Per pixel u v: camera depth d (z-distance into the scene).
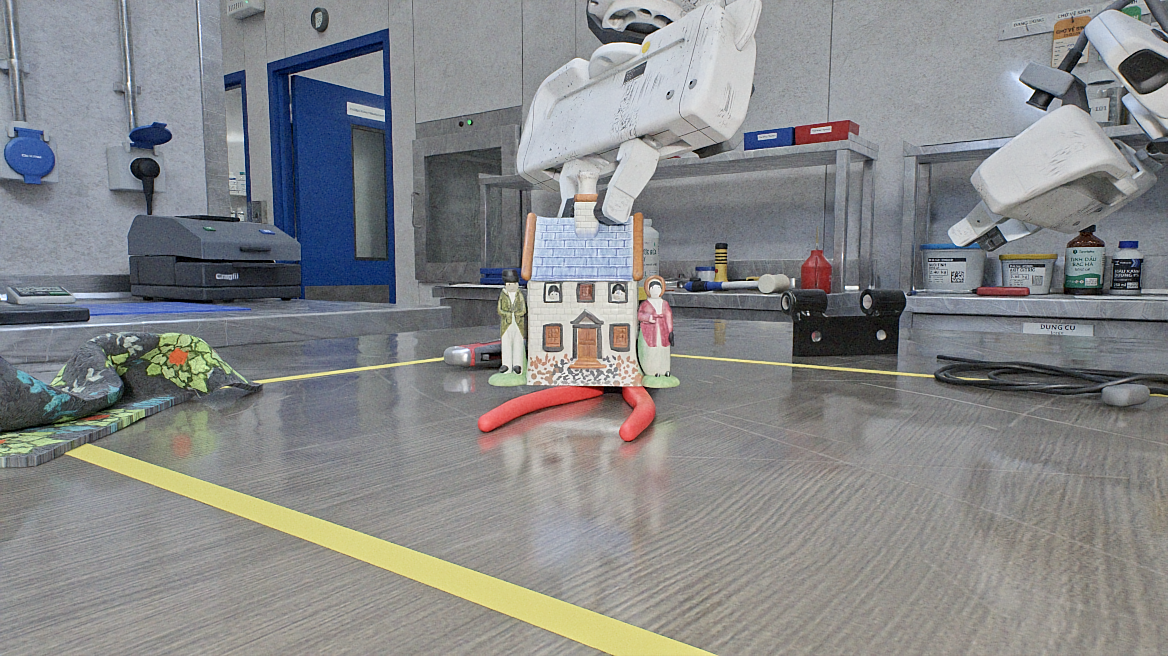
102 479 0.289
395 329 1.182
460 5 3.363
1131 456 0.330
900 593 0.188
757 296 1.949
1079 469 0.307
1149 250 1.943
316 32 4.020
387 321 1.169
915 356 0.702
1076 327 1.648
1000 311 1.706
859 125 2.177
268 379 0.544
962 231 0.605
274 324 1.018
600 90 0.492
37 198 1.408
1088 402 0.462
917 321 1.840
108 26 1.488
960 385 0.526
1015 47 2.089
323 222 4.545
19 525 0.239
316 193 4.498
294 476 0.291
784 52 2.478
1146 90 0.503
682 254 2.757
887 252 2.320
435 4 3.459
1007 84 2.104
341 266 4.661
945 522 0.241
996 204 0.530
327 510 0.250
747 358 0.681
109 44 1.490
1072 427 0.388
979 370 0.601
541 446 0.339
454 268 3.453
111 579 0.197
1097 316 1.600
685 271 2.668
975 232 0.598
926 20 2.217
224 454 0.326
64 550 0.217
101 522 0.240
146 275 1.421
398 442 0.347
